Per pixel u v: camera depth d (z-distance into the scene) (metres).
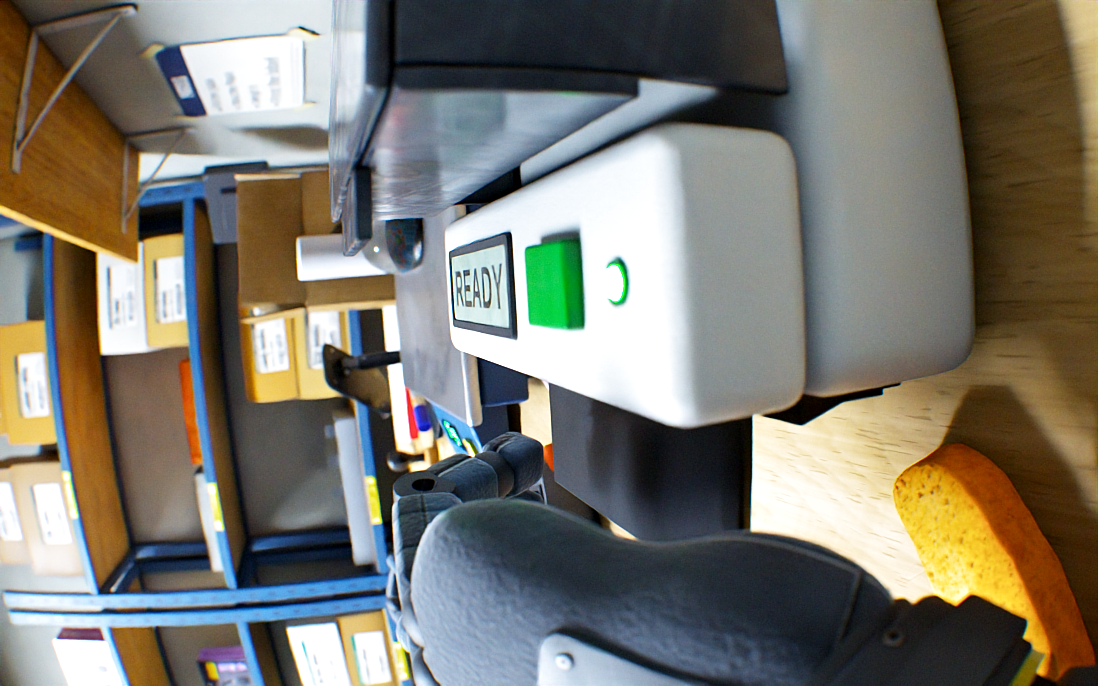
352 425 1.513
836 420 0.193
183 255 1.412
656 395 0.107
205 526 1.375
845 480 0.190
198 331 1.351
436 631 0.121
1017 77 0.116
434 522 0.124
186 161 1.214
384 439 1.935
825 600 0.089
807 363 0.118
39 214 0.596
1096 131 0.099
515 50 0.089
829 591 0.090
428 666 0.132
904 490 0.146
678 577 0.098
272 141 1.203
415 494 0.168
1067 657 0.098
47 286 1.194
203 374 1.440
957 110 0.127
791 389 0.111
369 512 1.503
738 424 0.138
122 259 1.000
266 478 1.809
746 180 0.104
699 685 0.090
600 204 0.120
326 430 1.708
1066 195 0.110
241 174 0.731
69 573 1.254
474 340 0.219
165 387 1.697
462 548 0.115
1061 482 0.116
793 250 0.109
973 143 0.133
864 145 0.114
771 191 0.106
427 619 0.122
